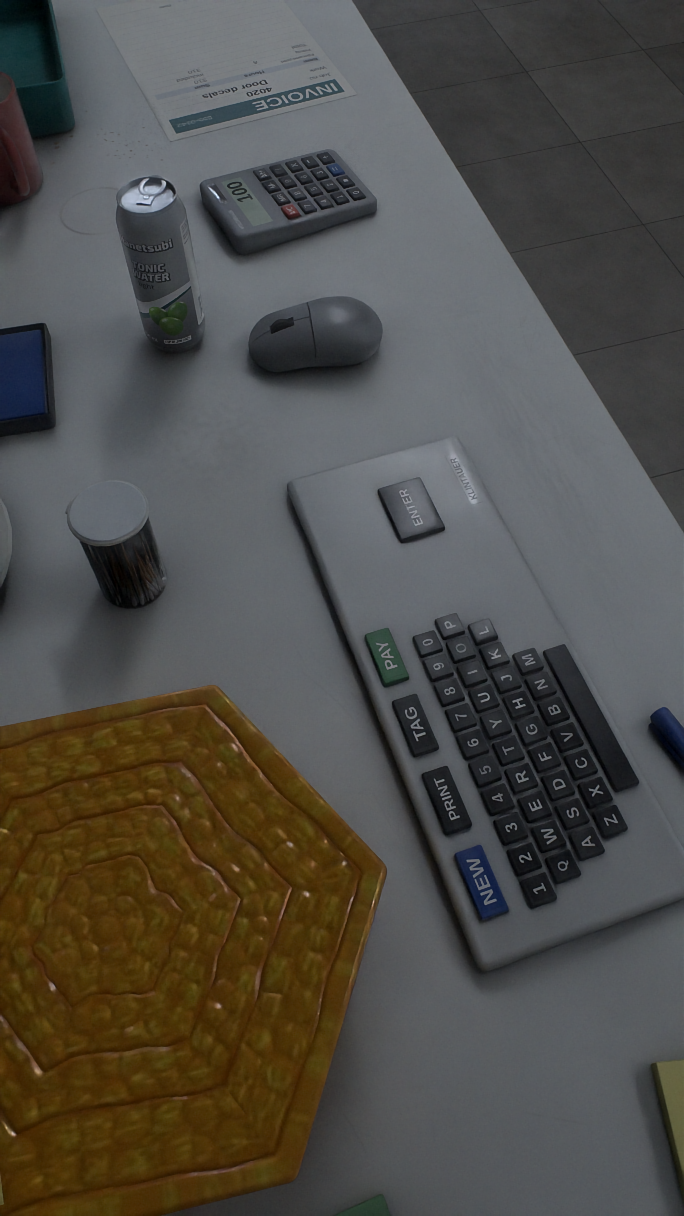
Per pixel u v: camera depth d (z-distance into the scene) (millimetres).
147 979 429
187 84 994
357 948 434
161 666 617
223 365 767
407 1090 481
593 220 2032
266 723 594
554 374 755
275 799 473
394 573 638
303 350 738
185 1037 416
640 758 576
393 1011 502
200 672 614
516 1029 496
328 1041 413
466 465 688
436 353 770
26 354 758
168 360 771
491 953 504
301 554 664
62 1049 414
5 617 640
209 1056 411
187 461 712
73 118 943
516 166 2142
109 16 1074
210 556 664
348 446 717
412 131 941
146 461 713
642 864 528
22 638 631
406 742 571
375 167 909
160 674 614
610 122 2229
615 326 1852
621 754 560
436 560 643
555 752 562
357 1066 488
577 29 2460
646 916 526
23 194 853
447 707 583
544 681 587
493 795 547
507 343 775
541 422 727
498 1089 481
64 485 702
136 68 1013
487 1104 477
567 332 1845
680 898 522
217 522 680
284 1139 393
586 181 2107
